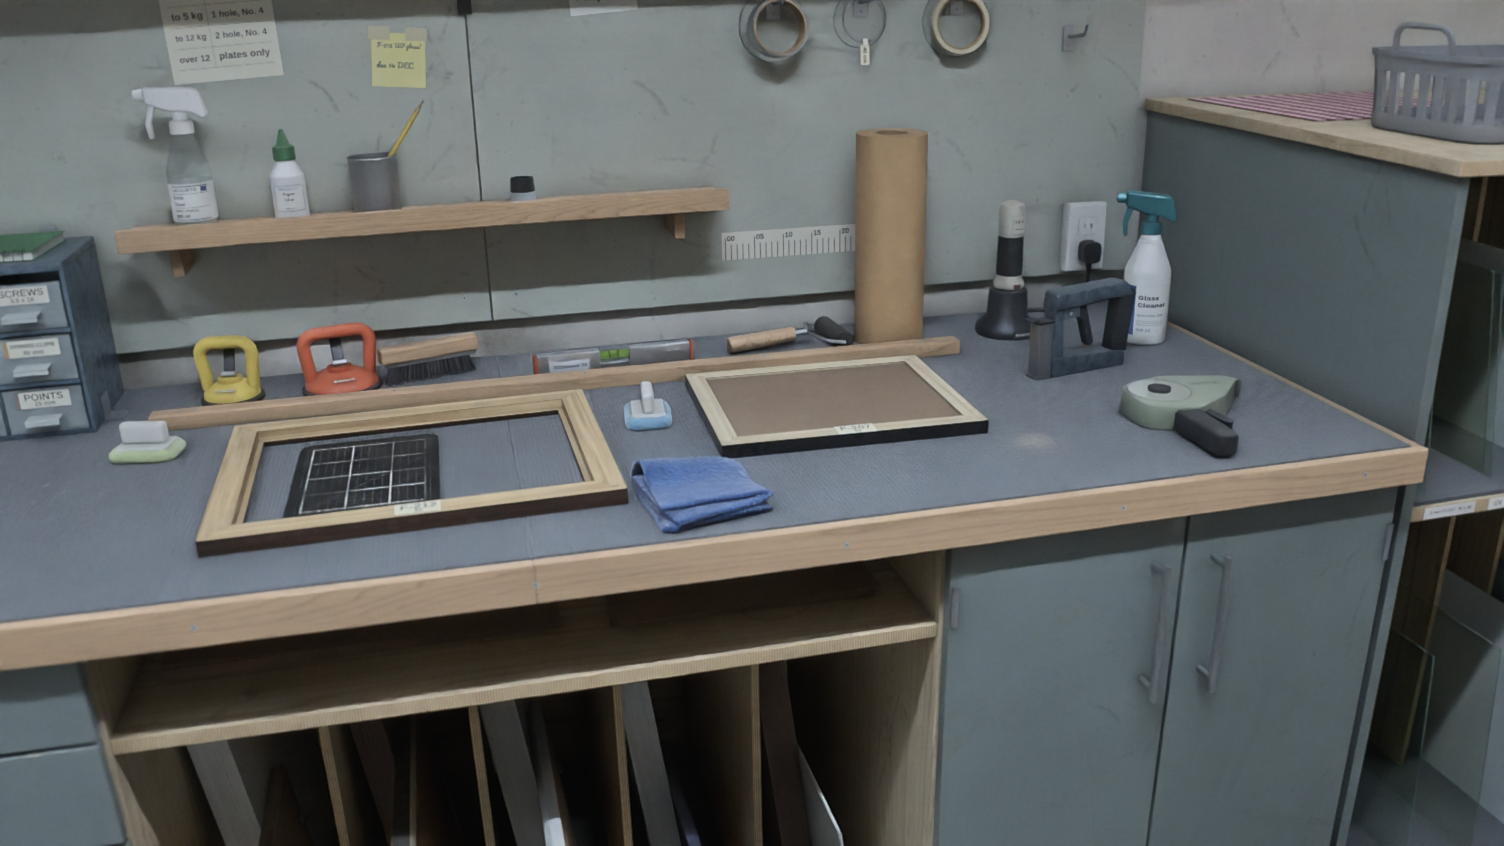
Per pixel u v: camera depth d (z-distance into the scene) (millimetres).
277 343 1878
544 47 1811
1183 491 1453
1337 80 2174
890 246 1893
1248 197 1855
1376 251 1600
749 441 1539
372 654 1439
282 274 1828
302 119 1762
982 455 1533
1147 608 1527
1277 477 1482
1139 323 1938
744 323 2055
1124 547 1486
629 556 1303
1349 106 1942
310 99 1755
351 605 1245
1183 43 2077
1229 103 1984
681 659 1419
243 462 1500
